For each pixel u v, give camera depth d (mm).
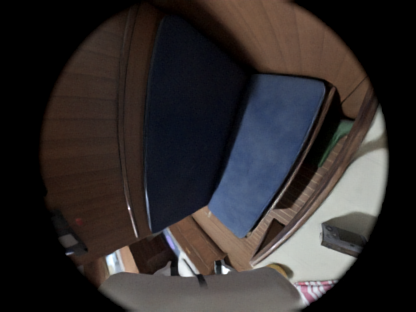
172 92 315
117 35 195
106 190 361
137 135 339
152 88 270
